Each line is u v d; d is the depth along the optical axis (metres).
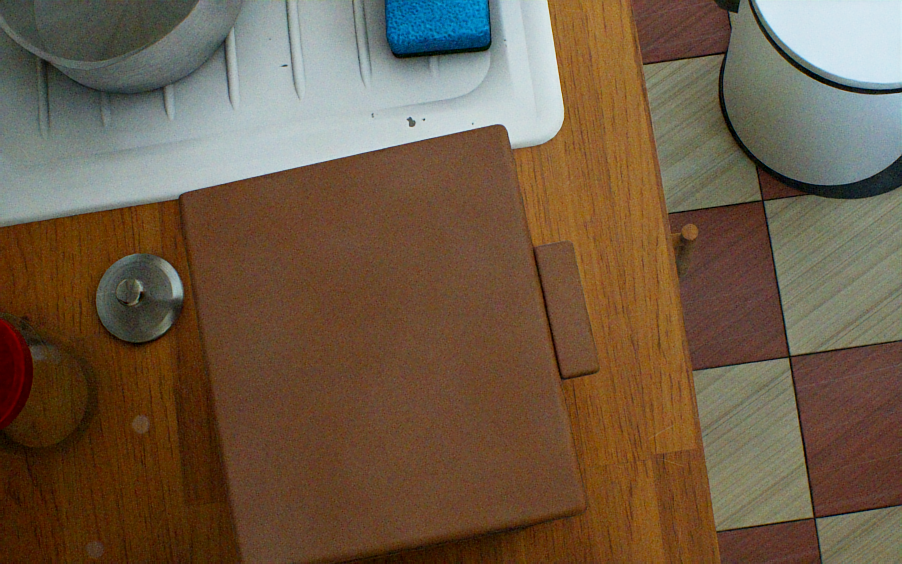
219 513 0.934
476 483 0.726
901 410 1.775
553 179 0.951
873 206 1.827
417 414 0.736
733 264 1.833
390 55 0.984
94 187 0.982
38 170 0.992
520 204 0.752
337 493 0.733
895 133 1.624
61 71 1.009
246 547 0.733
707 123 1.871
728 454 1.789
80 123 1.000
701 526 0.899
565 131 0.957
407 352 0.743
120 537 0.938
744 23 1.551
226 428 0.745
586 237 0.942
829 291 1.813
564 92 0.962
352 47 0.988
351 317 0.749
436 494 0.728
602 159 0.950
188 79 0.997
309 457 0.738
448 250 0.750
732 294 1.826
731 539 1.769
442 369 0.739
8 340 0.847
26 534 0.945
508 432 0.730
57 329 0.969
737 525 1.771
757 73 1.591
